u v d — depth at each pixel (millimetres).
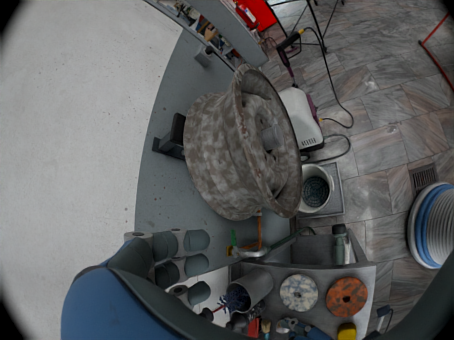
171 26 501
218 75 721
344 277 282
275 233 868
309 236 973
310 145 1089
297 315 340
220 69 751
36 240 103
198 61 607
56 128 175
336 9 1148
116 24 290
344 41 1095
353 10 965
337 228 352
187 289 126
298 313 341
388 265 580
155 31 428
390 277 532
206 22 1778
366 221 812
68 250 159
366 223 809
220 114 294
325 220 1051
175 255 123
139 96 366
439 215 255
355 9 940
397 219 629
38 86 122
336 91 1155
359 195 898
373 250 709
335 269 320
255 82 398
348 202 951
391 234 637
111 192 273
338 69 1150
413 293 322
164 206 378
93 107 254
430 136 472
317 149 1163
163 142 369
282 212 274
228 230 555
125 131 324
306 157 1216
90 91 246
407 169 629
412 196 567
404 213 595
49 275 102
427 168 489
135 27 353
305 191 1140
